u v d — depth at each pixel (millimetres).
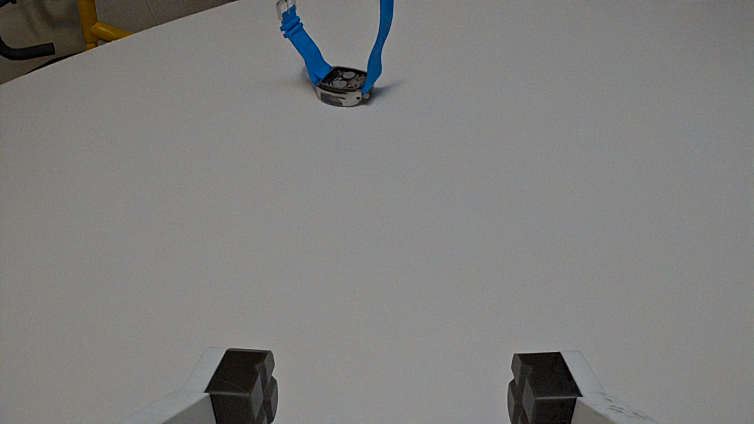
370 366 232
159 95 434
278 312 258
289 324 253
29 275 290
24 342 253
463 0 522
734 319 226
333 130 369
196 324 256
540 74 402
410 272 270
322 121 379
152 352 245
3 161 388
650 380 211
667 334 226
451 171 325
